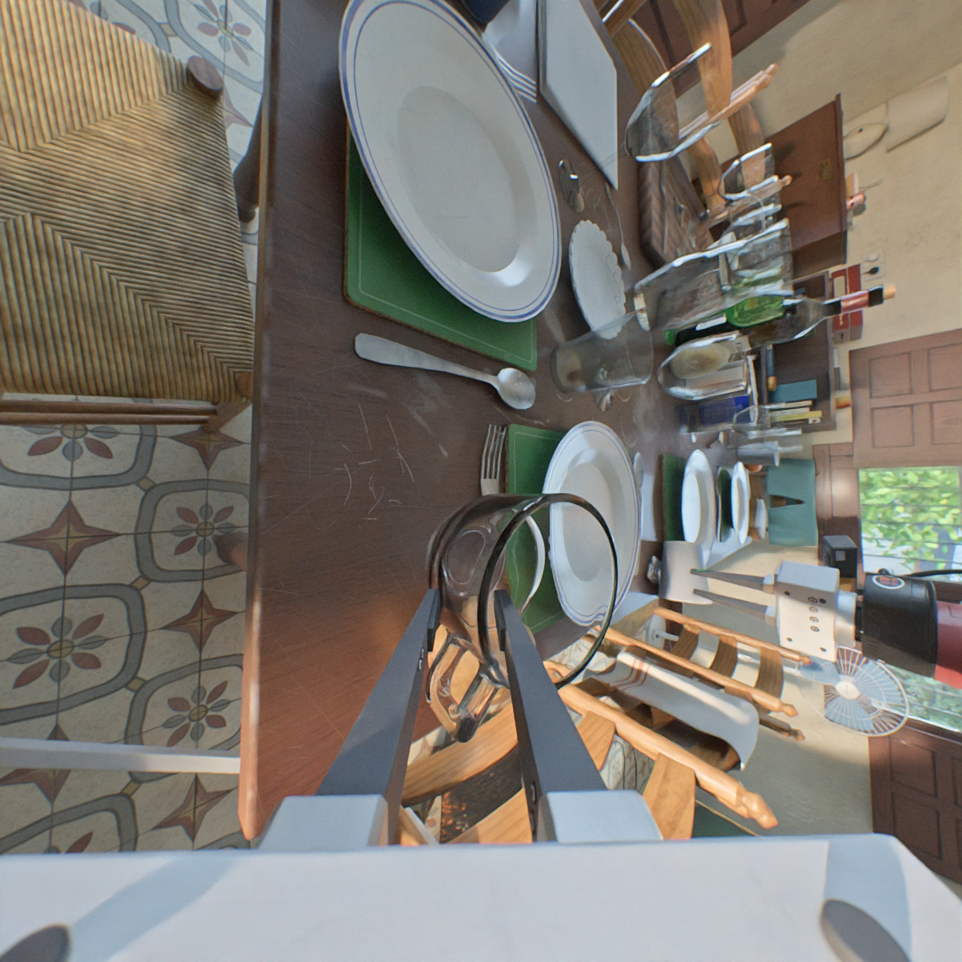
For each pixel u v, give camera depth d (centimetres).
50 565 62.4
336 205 24.1
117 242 39.2
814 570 44.4
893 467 202.0
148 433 71.9
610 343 53.2
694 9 72.1
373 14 23.7
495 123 33.5
